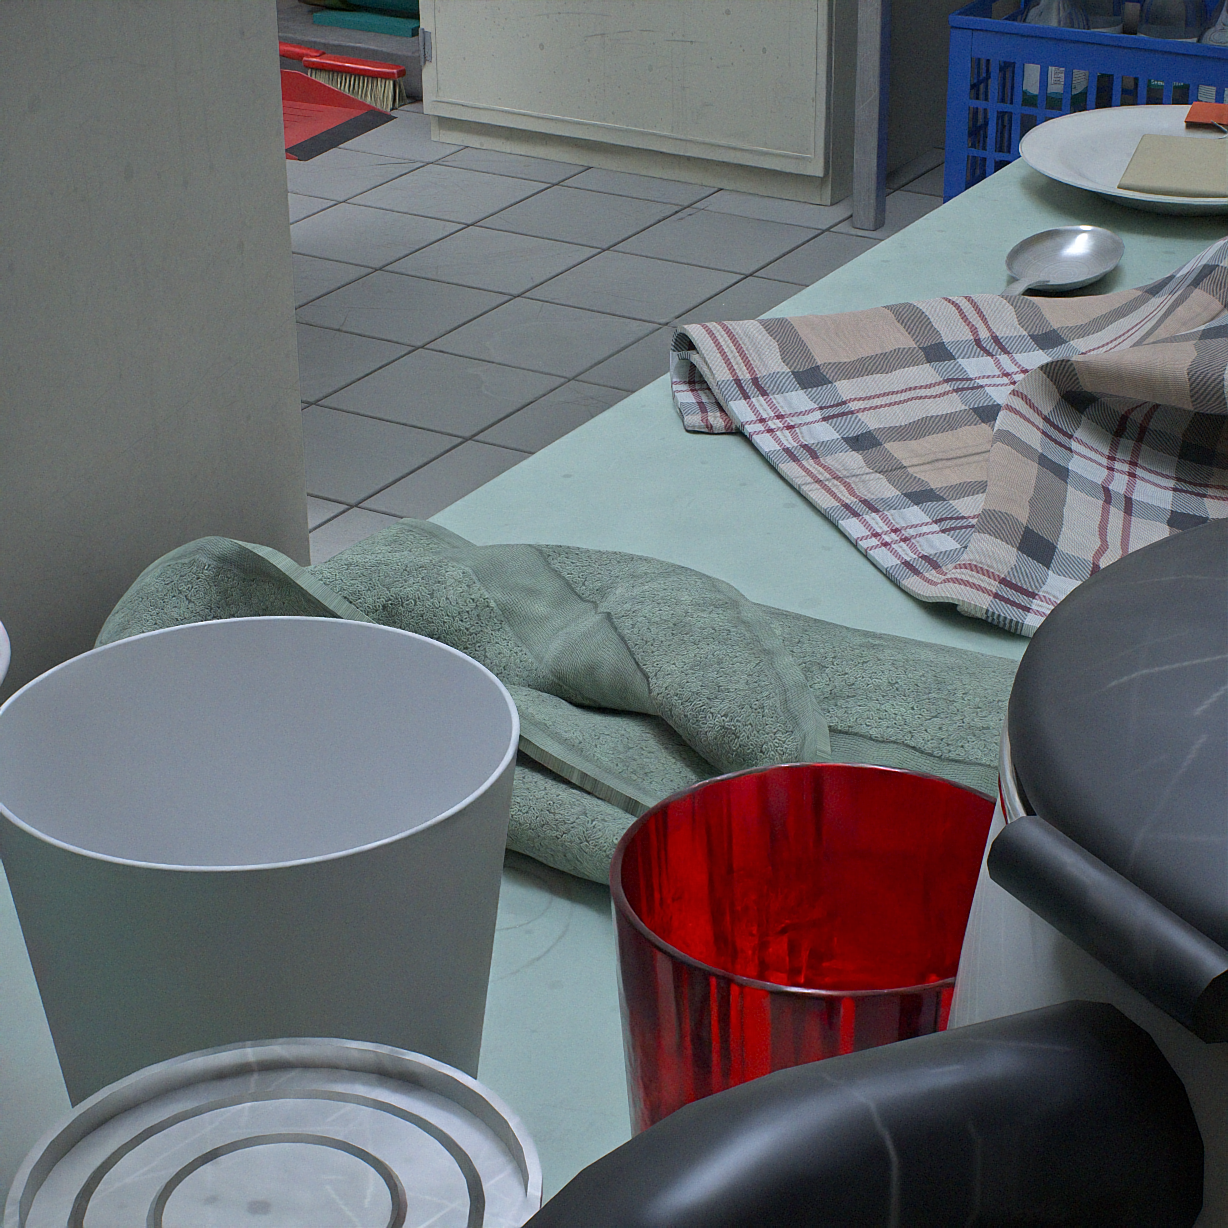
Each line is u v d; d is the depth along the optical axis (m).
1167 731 0.255
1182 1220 0.237
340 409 2.967
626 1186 0.221
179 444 2.315
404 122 3.968
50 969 0.458
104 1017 0.453
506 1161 0.403
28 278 2.113
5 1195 0.553
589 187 3.677
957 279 1.049
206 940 0.436
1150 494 0.835
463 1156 0.403
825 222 3.533
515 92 3.757
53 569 2.211
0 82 2.042
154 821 0.512
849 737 0.663
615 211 3.582
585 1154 0.563
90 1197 0.397
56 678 0.491
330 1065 0.424
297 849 0.522
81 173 2.139
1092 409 0.858
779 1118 0.224
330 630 0.508
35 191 2.099
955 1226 0.224
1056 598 0.780
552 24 3.685
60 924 0.447
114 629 0.748
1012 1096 0.231
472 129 3.840
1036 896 0.240
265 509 2.438
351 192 3.667
